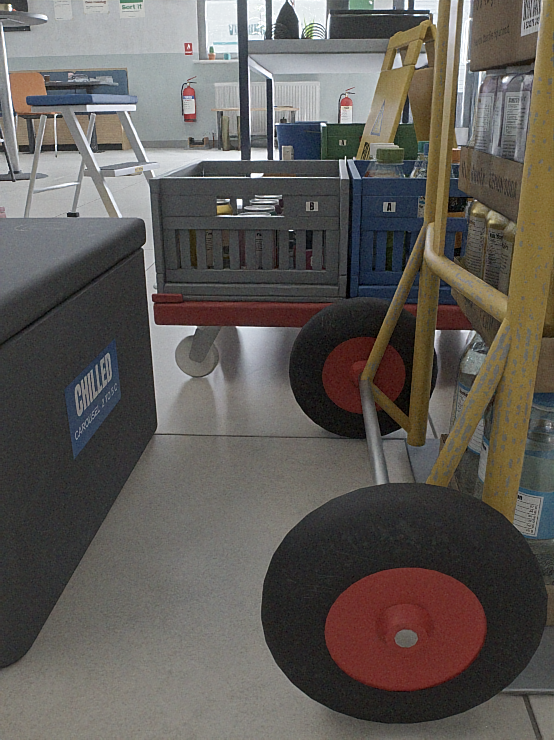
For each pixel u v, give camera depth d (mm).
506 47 530
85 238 724
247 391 1085
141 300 858
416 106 1580
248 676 537
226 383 1116
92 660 553
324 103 7811
